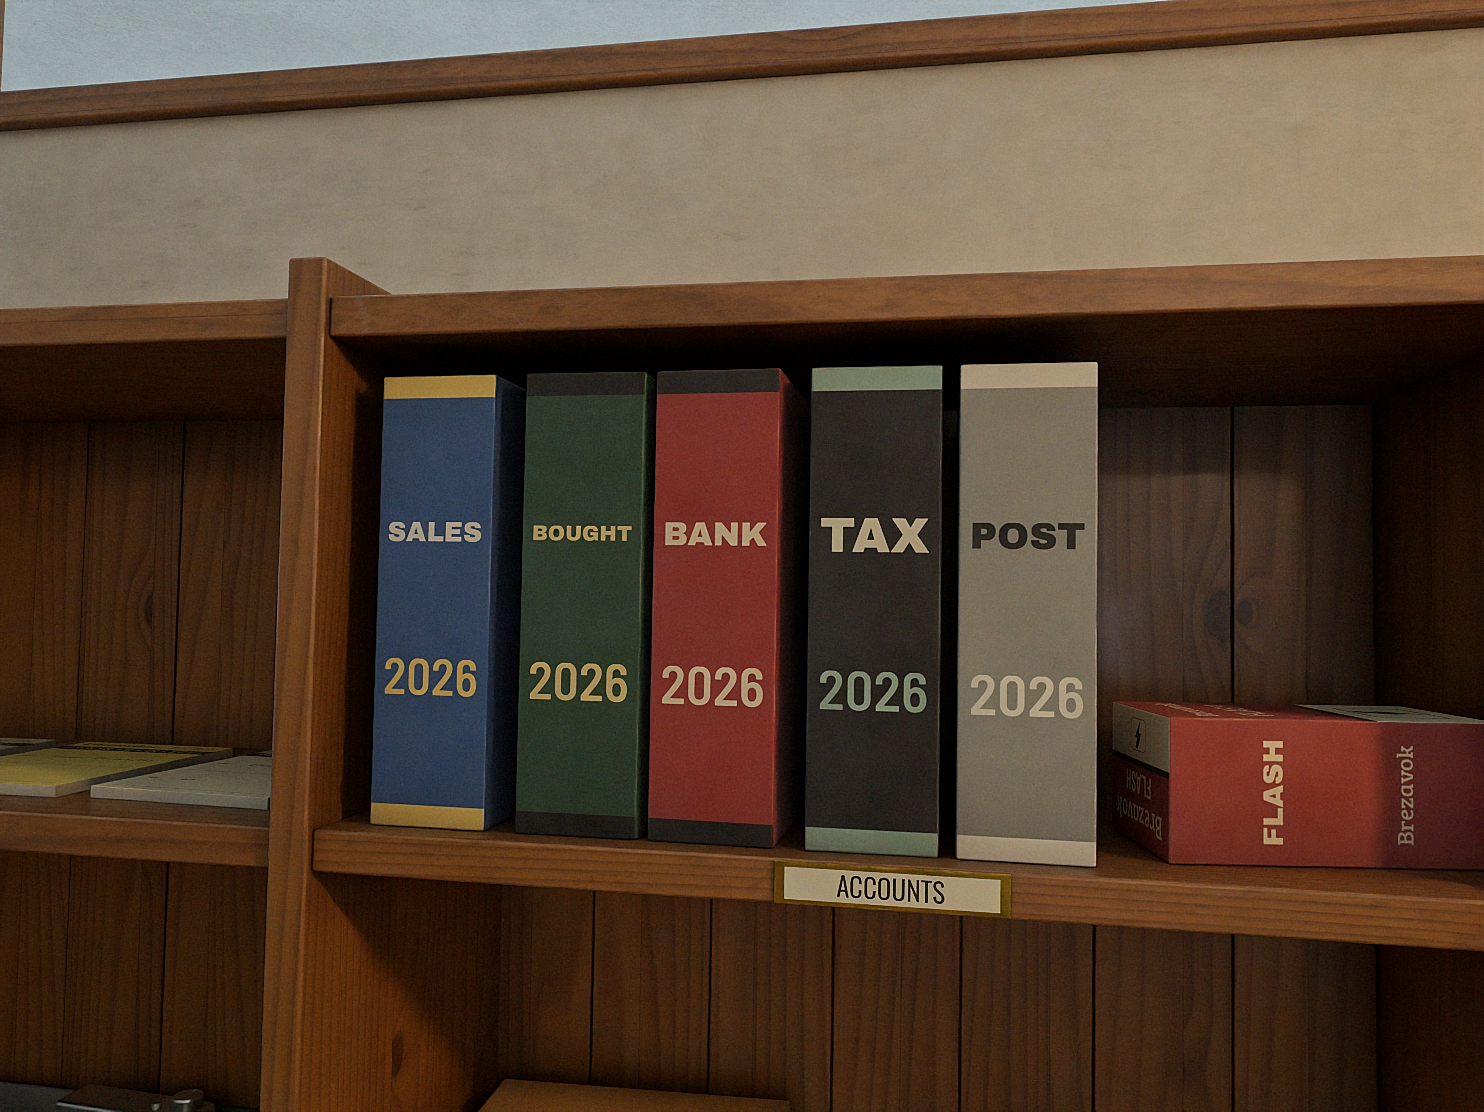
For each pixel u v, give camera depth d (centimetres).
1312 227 74.8
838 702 54.6
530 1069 81.3
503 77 84.9
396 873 56.6
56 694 90.0
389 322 58.0
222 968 86.2
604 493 57.3
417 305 57.8
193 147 90.9
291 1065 56.6
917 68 80.2
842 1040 77.3
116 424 90.0
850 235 80.6
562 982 81.1
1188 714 54.8
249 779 68.3
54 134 93.4
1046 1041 74.8
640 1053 79.9
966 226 79.1
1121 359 60.8
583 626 57.2
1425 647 64.9
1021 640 53.1
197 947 86.7
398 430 59.6
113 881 88.2
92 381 72.5
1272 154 75.5
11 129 94.0
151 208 91.4
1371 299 49.3
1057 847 52.4
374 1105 64.1
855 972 77.3
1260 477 73.9
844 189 80.8
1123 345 57.5
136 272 91.4
